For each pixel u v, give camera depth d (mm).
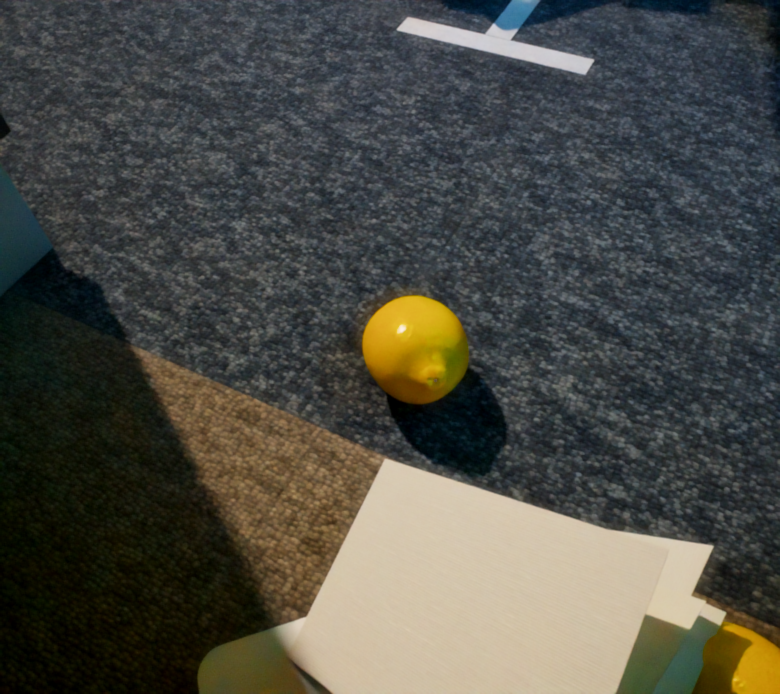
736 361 430
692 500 381
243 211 526
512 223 506
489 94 594
